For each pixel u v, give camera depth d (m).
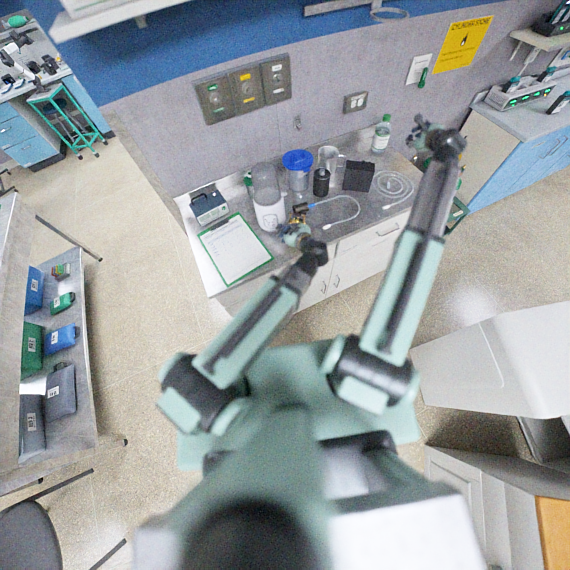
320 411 0.528
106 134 3.075
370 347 0.409
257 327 0.485
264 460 0.132
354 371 0.398
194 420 0.380
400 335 0.405
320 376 0.561
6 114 2.341
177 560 0.066
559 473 0.960
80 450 1.235
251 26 0.662
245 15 0.632
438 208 0.421
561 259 1.772
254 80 0.775
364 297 1.786
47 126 2.866
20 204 1.408
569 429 1.041
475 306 1.675
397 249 0.449
